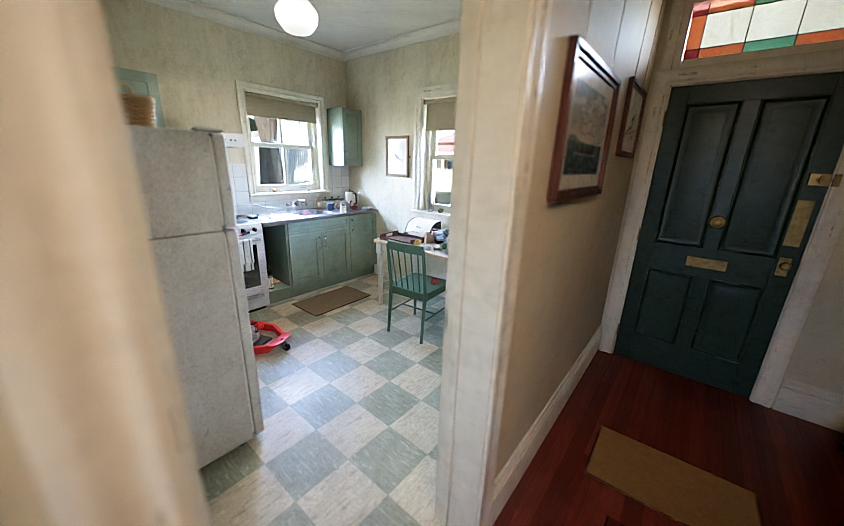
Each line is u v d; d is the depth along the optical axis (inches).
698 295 92.79
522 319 49.00
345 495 60.98
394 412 81.54
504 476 57.08
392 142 153.68
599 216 75.25
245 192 140.09
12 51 9.42
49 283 10.83
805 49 72.61
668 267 95.93
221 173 56.12
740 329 88.77
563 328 70.39
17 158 9.84
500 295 40.76
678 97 87.02
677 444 74.79
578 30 42.88
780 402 85.81
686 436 77.13
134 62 106.30
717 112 83.06
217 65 123.60
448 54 126.95
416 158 146.55
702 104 84.29
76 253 11.25
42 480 11.56
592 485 64.47
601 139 60.82
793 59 72.98
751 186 81.85
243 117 133.52
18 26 9.42
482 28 35.17
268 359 101.23
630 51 66.27
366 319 128.78
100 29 16.46
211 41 120.71
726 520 58.41
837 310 76.80
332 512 57.96
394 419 79.32
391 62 145.28
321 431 75.12
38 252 10.51
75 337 11.62
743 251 85.25
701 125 85.43
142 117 51.33
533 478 65.51
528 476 65.90
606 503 61.09
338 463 67.35
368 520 56.87
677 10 83.46
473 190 39.84
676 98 87.32
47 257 10.71
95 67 16.59
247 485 62.23
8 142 9.65
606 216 81.38
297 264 142.02
